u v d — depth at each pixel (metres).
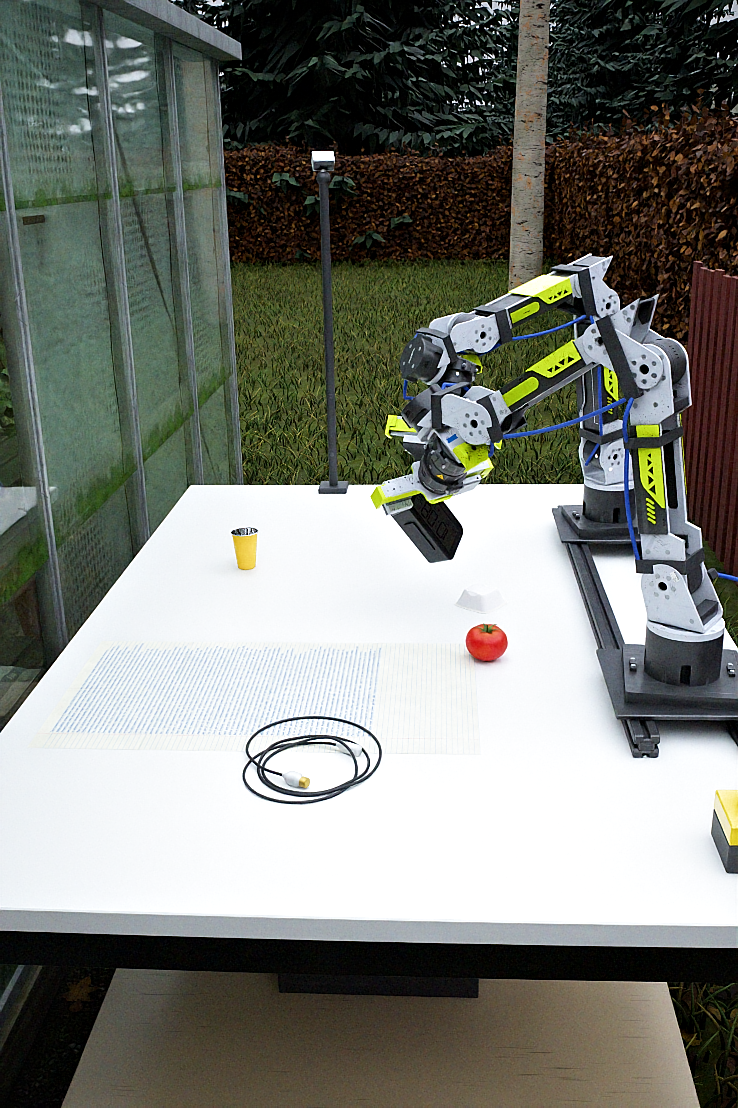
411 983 1.554
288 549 1.969
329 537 2.028
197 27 2.729
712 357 3.814
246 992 1.577
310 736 1.318
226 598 1.752
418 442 1.690
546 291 1.707
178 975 1.613
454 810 1.166
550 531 2.035
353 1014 1.532
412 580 1.811
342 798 1.193
